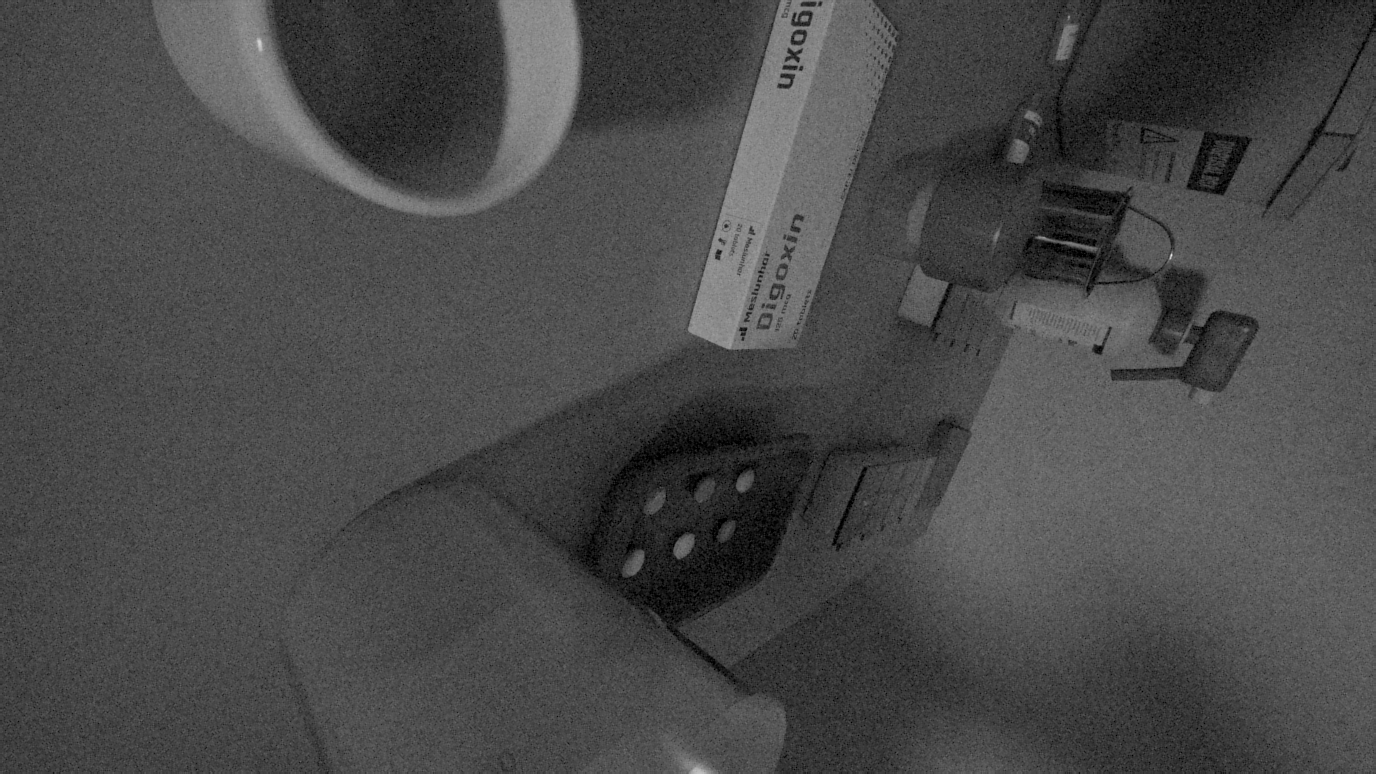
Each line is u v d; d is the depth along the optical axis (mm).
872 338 328
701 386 214
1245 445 533
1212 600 539
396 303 118
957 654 668
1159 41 397
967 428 654
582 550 196
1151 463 573
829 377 302
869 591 735
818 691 767
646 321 178
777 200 173
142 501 98
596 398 174
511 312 140
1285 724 505
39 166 76
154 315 91
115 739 108
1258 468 527
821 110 174
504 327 140
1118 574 583
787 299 199
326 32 91
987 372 623
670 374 197
